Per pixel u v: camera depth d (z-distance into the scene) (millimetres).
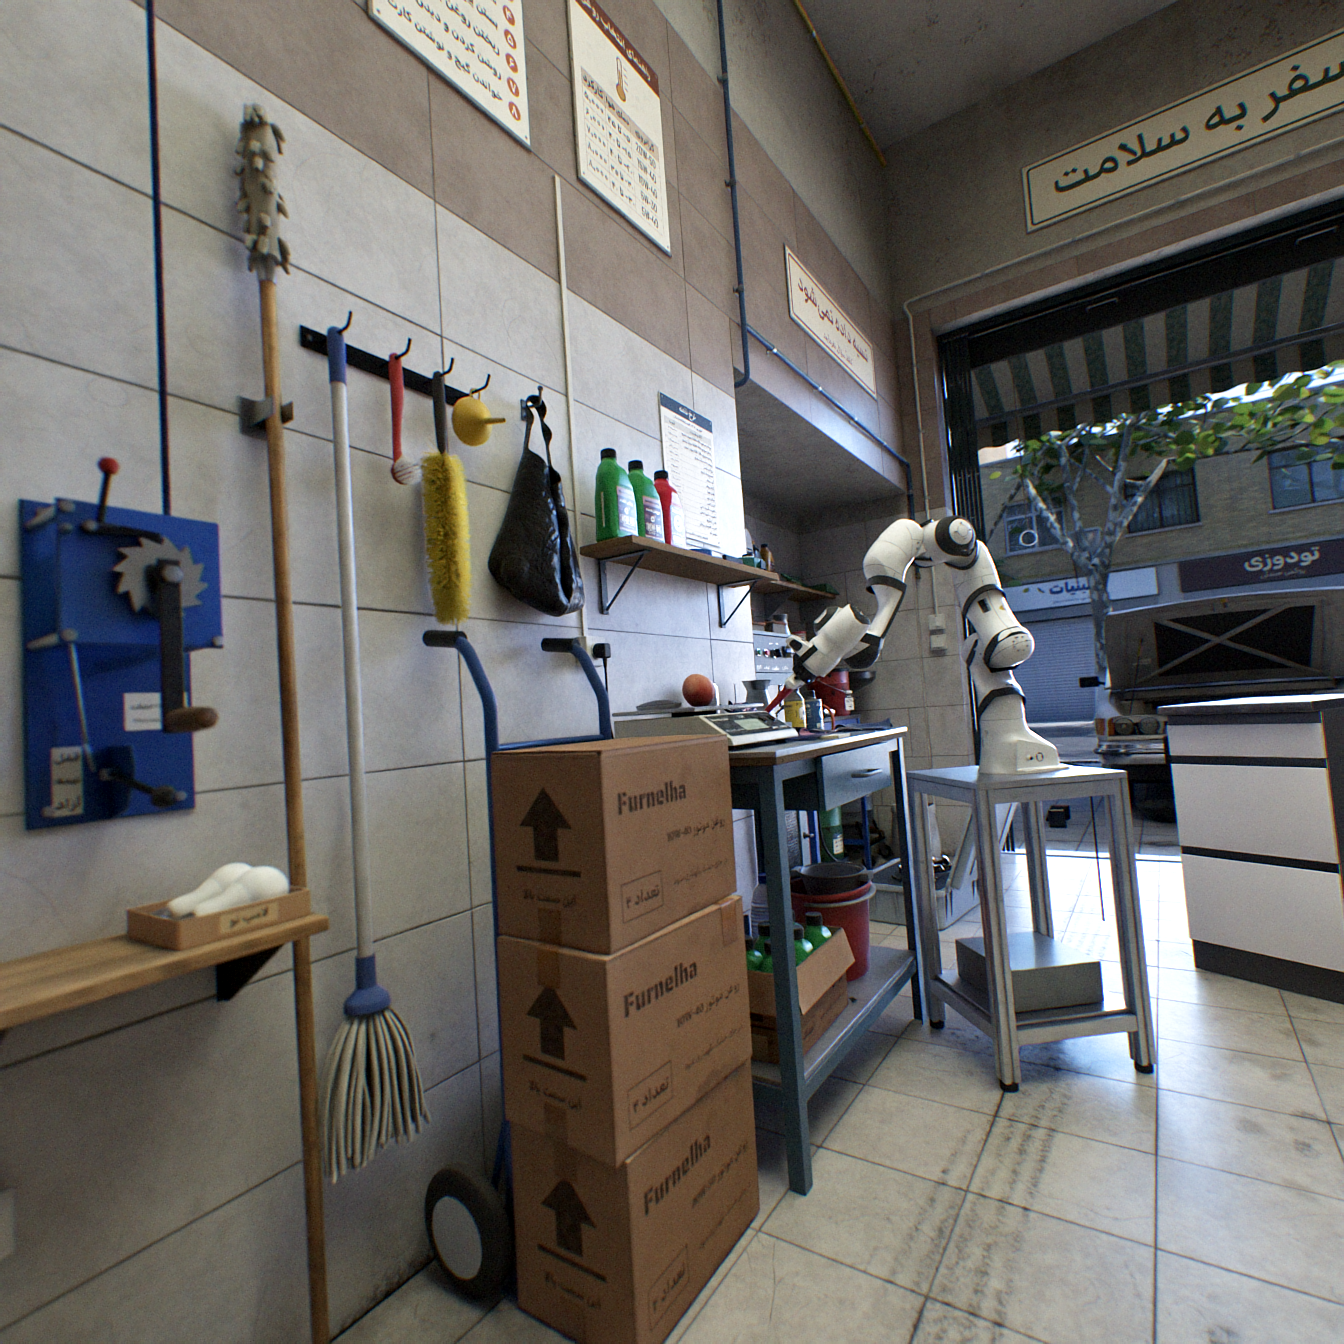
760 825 2393
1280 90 3373
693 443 2275
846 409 3436
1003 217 4048
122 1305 917
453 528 1362
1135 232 3696
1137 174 3686
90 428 969
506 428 1610
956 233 4189
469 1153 1364
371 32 1403
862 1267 1200
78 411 960
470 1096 1377
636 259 2107
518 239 1697
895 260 4388
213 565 961
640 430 2047
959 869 2814
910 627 4272
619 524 1726
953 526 1845
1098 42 3795
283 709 1088
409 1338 1121
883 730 1994
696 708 1548
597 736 1488
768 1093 1431
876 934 2883
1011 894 3316
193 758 1031
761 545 3974
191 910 941
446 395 1470
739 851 2301
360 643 1270
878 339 4101
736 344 2598
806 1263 1216
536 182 1769
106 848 944
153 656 1001
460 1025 1372
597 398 1895
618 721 1679
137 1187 940
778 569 4382
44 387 932
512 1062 1160
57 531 827
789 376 2977
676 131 2370
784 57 3249
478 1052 1403
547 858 1132
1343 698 2107
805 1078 1440
